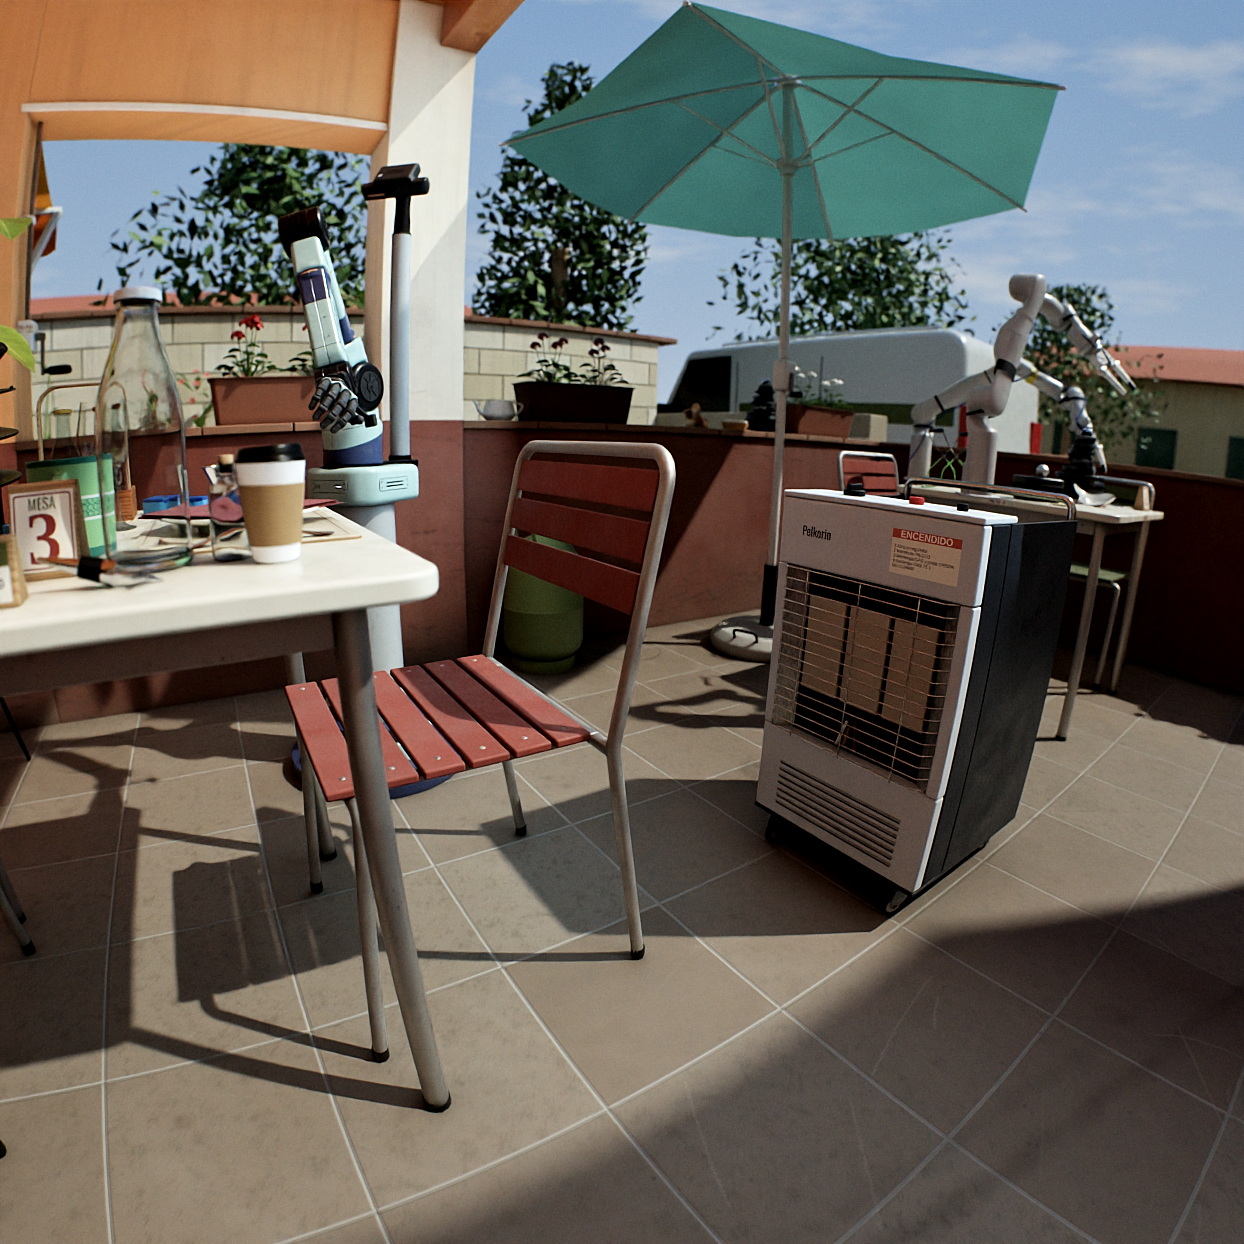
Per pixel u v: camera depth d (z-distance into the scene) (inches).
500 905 46.63
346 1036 33.35
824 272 285.60
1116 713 81.88
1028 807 59.40
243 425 74.36
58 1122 22.85
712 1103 30.47
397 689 41.44
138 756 63.40
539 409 99.96
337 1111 28.22
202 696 79.32
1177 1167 21.63
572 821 58.36
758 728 78.76
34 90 47.98
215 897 43.74
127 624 16.06
